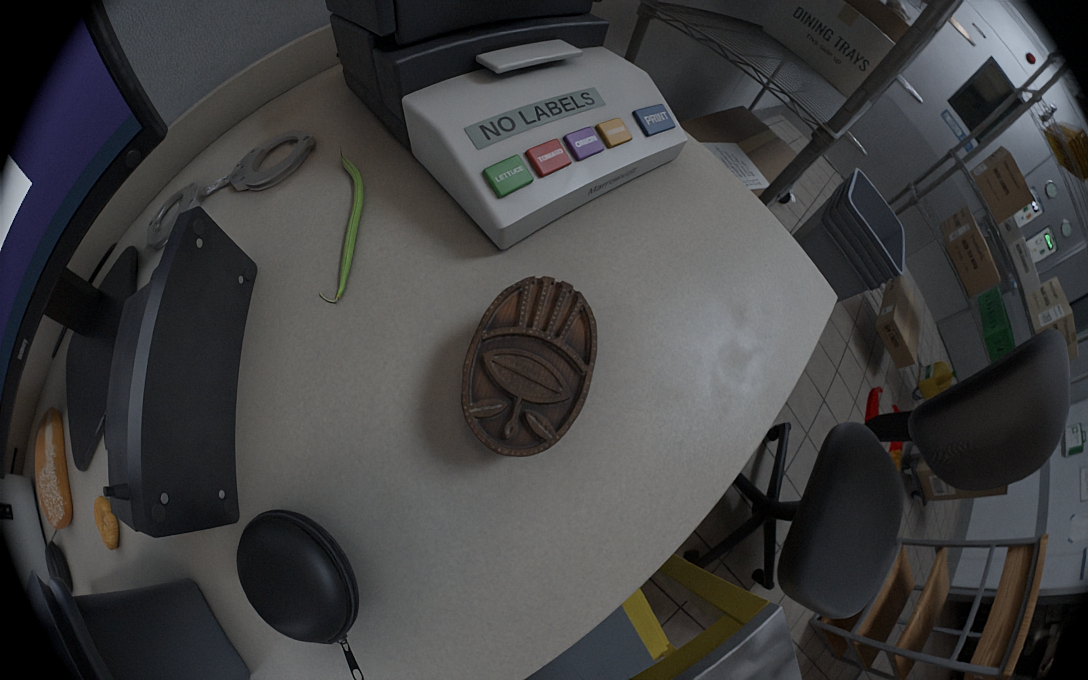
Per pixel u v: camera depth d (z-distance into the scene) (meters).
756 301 0.229
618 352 0.196
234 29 0.113
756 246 0.248
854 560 0.436
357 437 0.157
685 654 0.183
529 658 0.135
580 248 0.213
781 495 0.972
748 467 0.981
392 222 0.196
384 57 0.134
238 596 0.105
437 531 0.151
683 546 0.873
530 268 0.202
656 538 0.168
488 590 0.146
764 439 1.021
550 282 0.161
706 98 1.057
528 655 0.136
